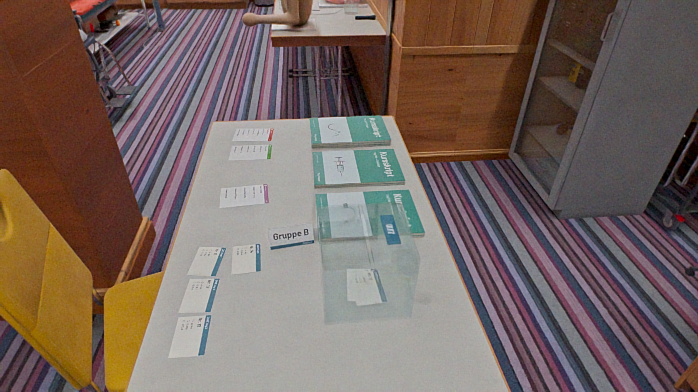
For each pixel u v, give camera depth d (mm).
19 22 1318
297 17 2745
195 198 1352
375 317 994
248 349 921
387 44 2778
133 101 3697
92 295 1314
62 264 1184
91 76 1753
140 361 895
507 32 2501
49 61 1466
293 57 4670
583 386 1656
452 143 2902
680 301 2003
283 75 4237
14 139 1423
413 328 971
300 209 1315
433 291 1059
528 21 2476
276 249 1170
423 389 855
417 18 2402
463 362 904
